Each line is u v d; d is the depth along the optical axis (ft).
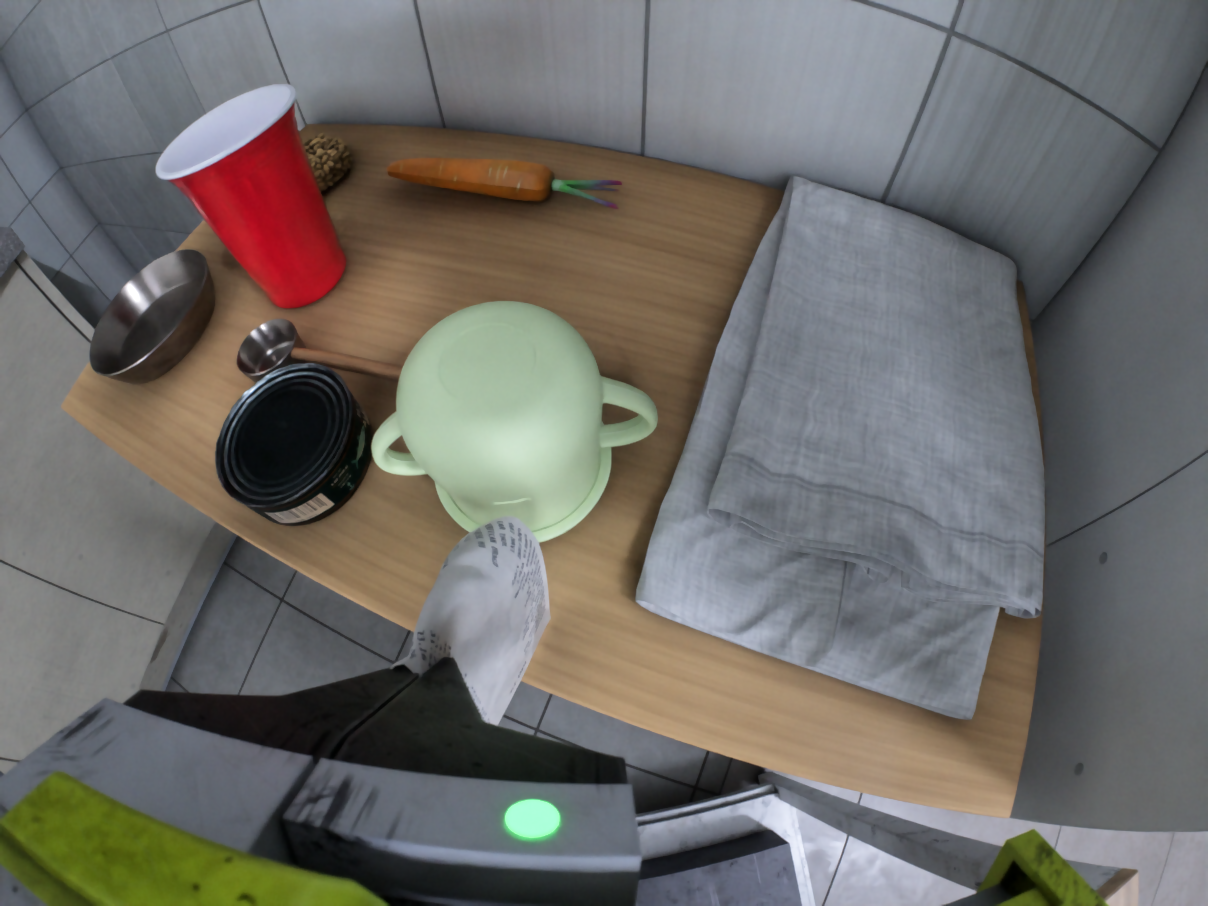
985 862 0.862
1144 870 2.167
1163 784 0.399
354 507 0.839
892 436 0.857
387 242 1.133
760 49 0.932
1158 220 0.673
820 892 2.594
